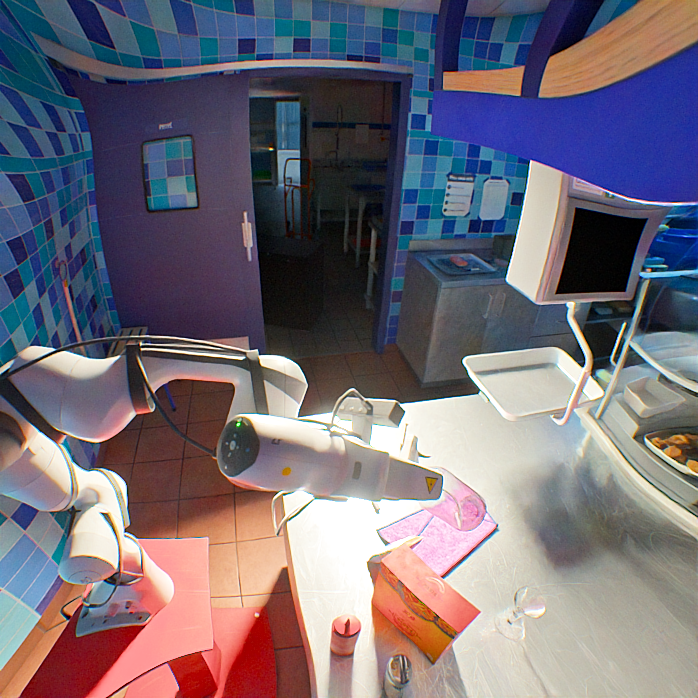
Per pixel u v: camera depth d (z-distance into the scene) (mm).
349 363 3166
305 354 3256
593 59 377
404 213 2692
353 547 947
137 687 1293
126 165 2093
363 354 3285
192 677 1151
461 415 1366
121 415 480
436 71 700
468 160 2580
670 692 731
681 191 307
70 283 1975
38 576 1365
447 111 700
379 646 719
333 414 521
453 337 2633
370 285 3798
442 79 689
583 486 1084
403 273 2942
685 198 305
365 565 907
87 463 1961
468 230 2867
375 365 3153
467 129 646
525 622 748
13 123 1490
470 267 2600
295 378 544
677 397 1160
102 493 690
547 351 1244
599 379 1528
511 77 487
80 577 582
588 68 380
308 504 1050
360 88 5810
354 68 2118
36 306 1532
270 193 8678
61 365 456
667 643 775
